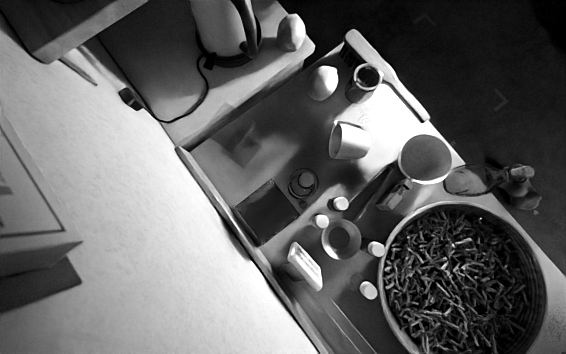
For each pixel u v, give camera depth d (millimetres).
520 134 1521
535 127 1527
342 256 577
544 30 1619
